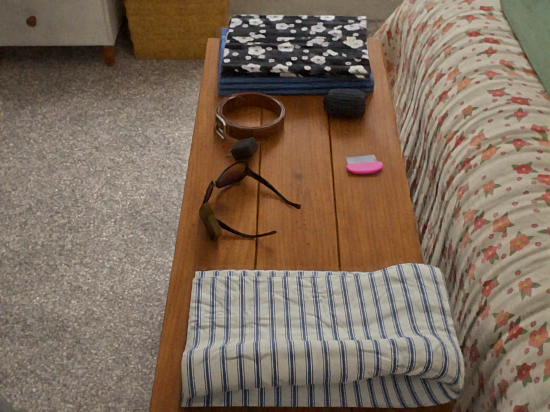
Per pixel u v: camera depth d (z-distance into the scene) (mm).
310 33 1629
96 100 2474
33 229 2003
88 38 2532
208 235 1245
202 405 979
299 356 961
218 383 955
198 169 1379
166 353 1062
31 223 2021
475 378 1116
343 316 1086
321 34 1625
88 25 2501
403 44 1810
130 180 2155
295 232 1248
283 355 962
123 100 2472
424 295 1081
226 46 1593
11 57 2695
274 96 1561
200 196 1321
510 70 1427
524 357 984
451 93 1442
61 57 2690
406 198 1310
